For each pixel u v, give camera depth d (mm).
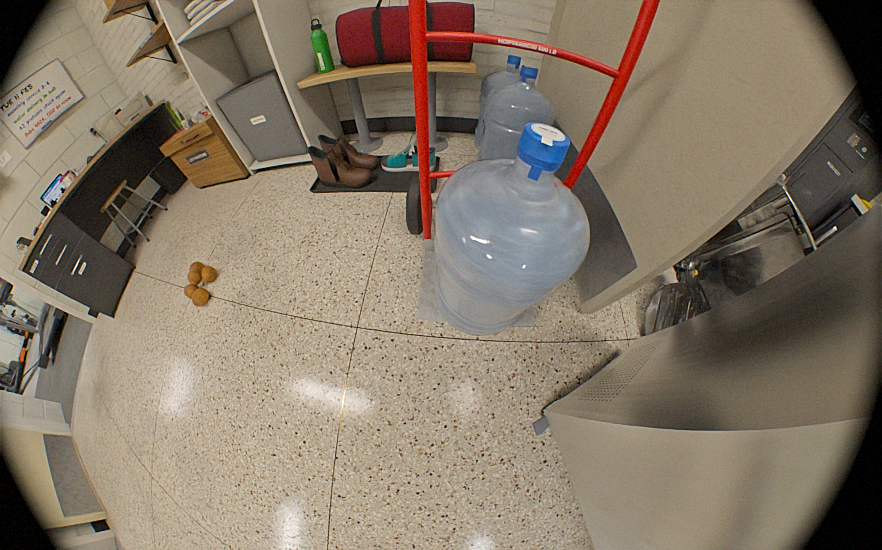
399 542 292
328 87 885
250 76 742
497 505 343
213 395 453
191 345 530
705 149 165
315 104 829
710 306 429
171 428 353
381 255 712
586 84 471
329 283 663
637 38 125
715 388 92
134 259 774
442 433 450
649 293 609
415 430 455
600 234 513
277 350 549
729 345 114
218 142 752
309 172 988
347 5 525
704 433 67
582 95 509
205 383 469
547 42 599
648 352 307
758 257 193
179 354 505
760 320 82
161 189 1102
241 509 276
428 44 544
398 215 800
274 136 846
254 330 577
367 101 997
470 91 912
